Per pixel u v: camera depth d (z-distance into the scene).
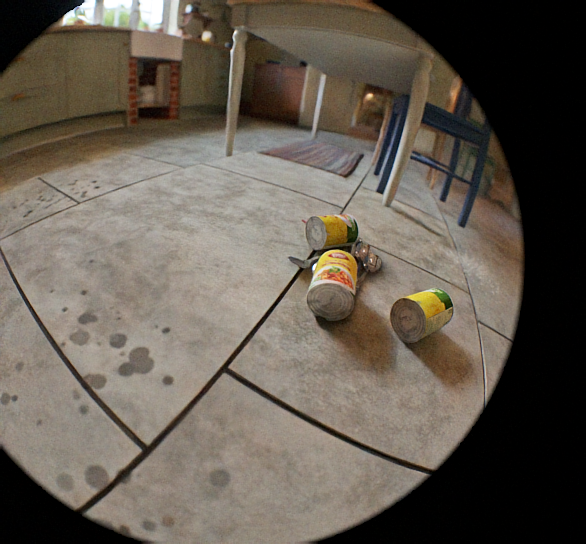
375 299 0.424
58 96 1.322
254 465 0.206
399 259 0.547
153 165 0.958
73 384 0.252
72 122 1.569
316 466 0.203
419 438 0.212
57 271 0.410
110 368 0.280
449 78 1.851
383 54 0.710
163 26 2.231
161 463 0.199
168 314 0.363
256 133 1.914
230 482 0.190
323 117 2.909
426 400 0.256
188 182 0.815
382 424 0.237
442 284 0.479
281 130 2.307
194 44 2.013
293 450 0.219
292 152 1.360
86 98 1.516
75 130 1.625
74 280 0.397
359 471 0.192
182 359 0.305
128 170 0.894
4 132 1.110
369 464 0.198
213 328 0.350
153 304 0.376
